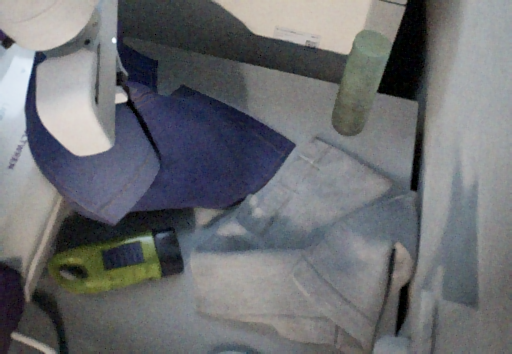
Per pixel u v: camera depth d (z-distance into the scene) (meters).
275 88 1.088
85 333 0.860
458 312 0.651
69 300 0.880
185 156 0.935
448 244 0.809
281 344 0.873
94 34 0.827
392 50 1.685
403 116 1.080
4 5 0.738
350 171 1.013
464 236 0.753
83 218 0.942
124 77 0.918
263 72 1.102
